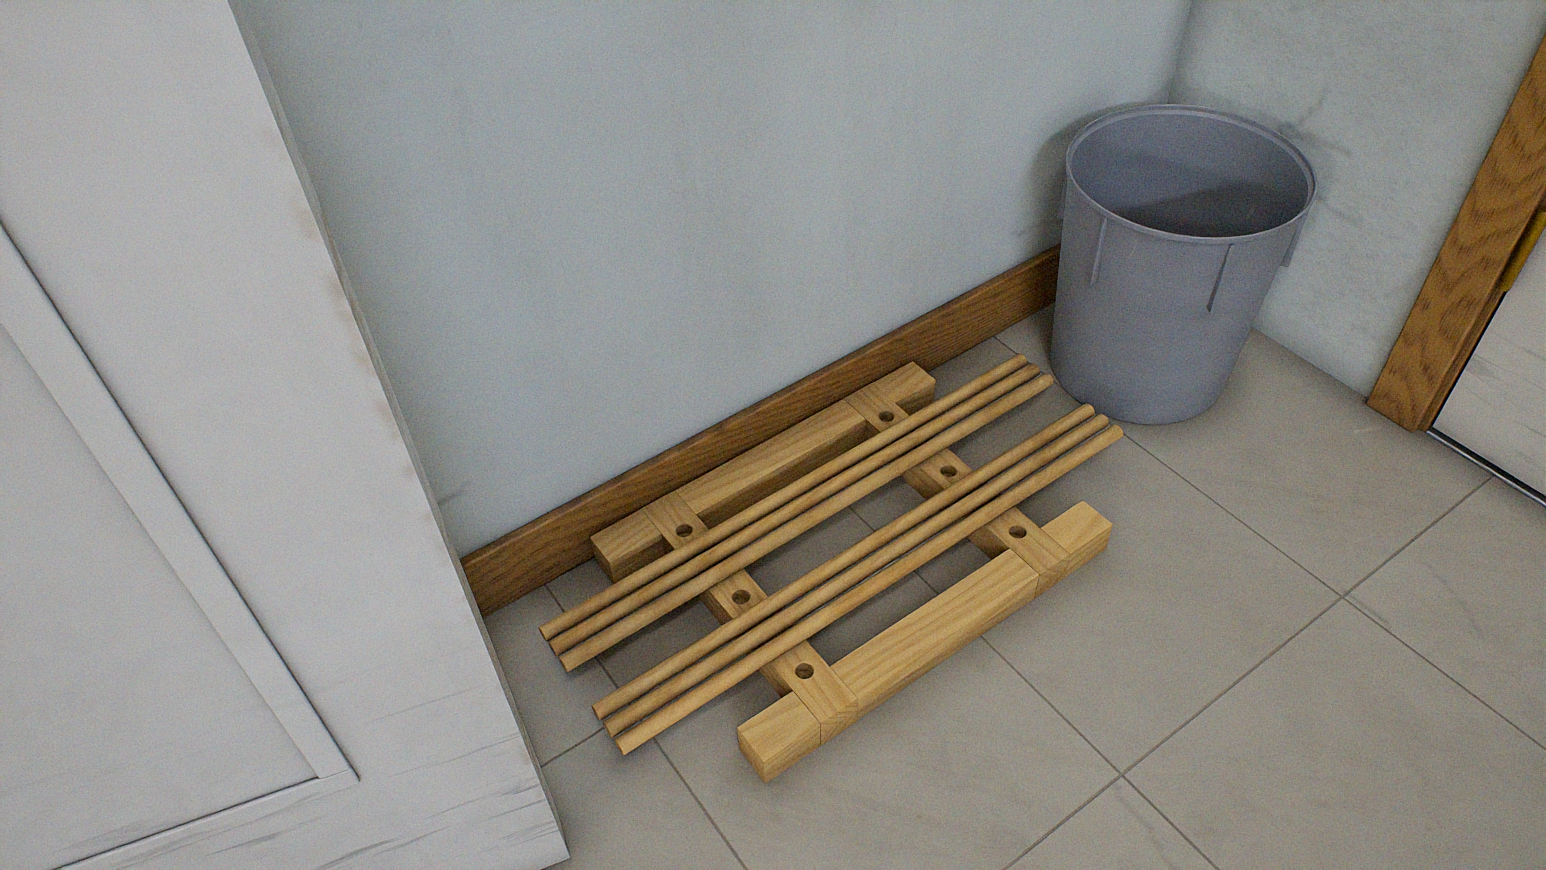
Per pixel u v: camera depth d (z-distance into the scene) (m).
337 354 0.505
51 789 0.626
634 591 1.105
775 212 1.018
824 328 1.161
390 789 0.748
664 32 0.837
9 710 0.575
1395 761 0.948
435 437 0.934
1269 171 1.163
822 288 1.121
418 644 0.660
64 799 0.636
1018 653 1.037
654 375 1.049
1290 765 0.950
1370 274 1.177
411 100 0.750
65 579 0.533
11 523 0.501
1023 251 1.299
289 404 0.513
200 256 0.450
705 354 1.074
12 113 0.390
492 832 0.835
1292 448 1.201
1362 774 0.941
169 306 0.460
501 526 1.045
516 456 1.003
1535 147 0.975
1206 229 1.258
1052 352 1.291
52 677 0.571
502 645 1.067
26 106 0.390
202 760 0.657
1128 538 1.126
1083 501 1.110
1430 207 1.090
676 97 0.878
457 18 0.736
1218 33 1.200
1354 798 0.927
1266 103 1.189
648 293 0.983
